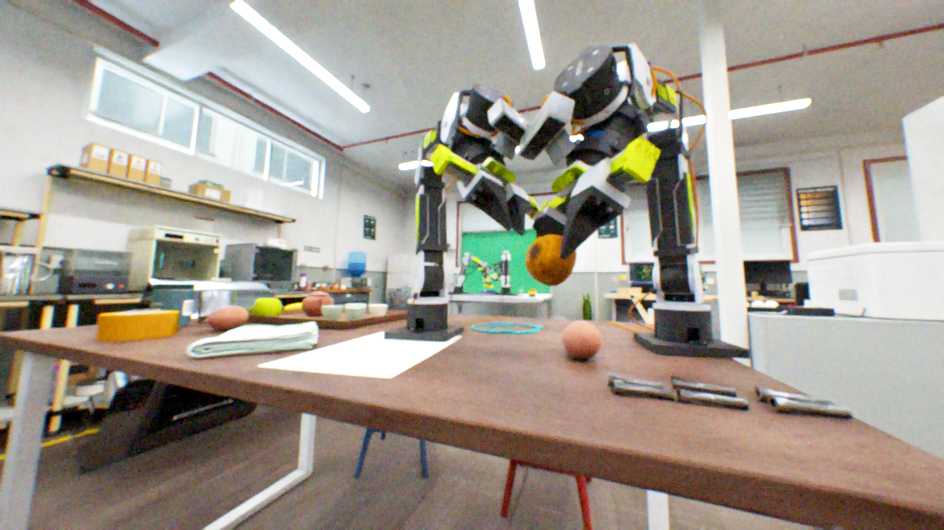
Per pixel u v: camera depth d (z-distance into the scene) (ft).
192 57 7.501
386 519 3.286
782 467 0.588
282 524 3.203
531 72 8.578
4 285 4.679
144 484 3.816
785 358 4.408
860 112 10.350
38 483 3.815
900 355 3.998
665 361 1.426
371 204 15.960
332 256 13.403
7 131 5.878
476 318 3.233
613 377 1.056
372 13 6.765
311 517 3.304
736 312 4.960
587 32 7.212
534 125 0.981
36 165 6.181
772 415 0.829
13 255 5.012
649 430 0.735
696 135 12.021
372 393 0.966
